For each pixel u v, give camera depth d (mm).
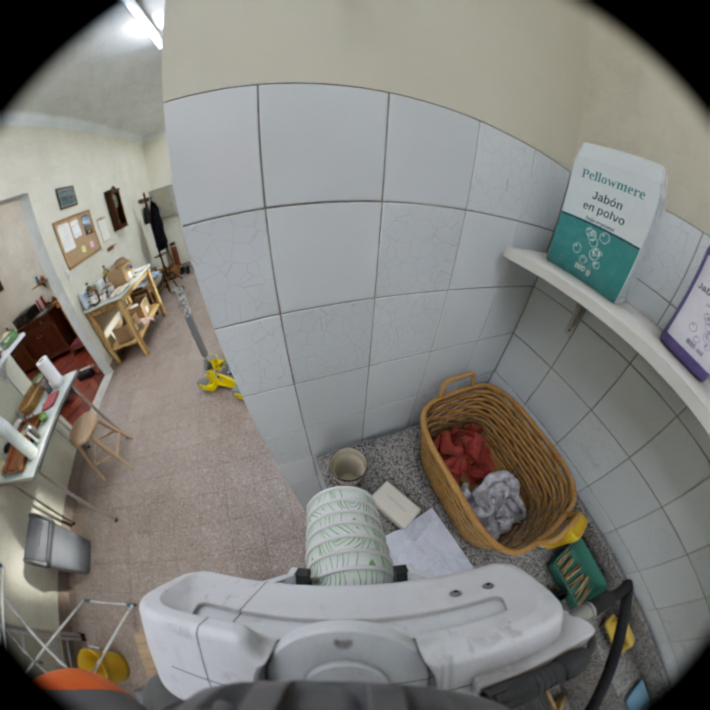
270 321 343
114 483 1207
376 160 231
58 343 1999
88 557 762
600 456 394
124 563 852
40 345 1810
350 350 441
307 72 131
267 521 1233
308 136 189
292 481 738
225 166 182
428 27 96
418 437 683
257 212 234
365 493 248
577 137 226
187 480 1343
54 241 977
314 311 359
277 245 271
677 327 155
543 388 548
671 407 224
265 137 175
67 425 1171
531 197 320
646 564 219
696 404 114
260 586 102
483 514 456
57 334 1925
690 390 123
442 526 504
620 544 306
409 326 452
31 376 1850
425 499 555
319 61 123
